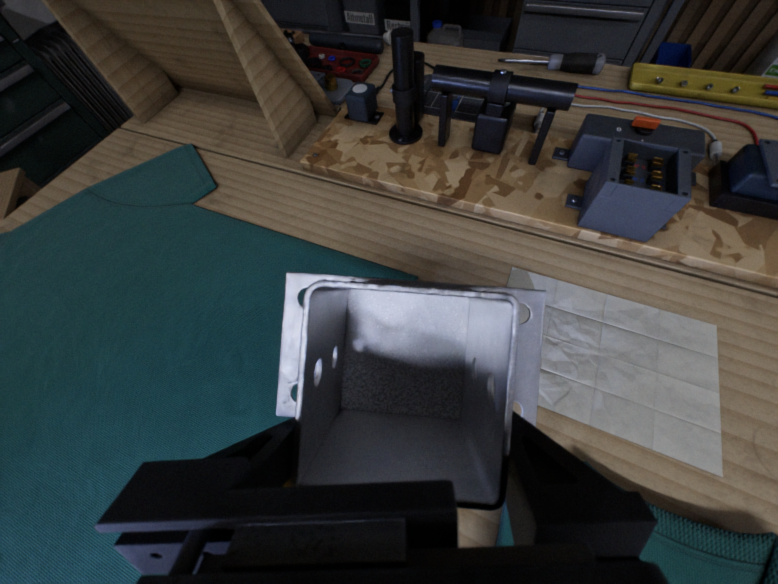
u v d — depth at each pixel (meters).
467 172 0.498
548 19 1.414
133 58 0.617
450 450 0.142
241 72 0.568
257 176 0.560
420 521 0.072
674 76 0.600
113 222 0.525
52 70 1.558
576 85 0.395
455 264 0.438
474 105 0.604
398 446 0.142
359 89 0.543
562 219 0.439
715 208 0.427
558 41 1.464
